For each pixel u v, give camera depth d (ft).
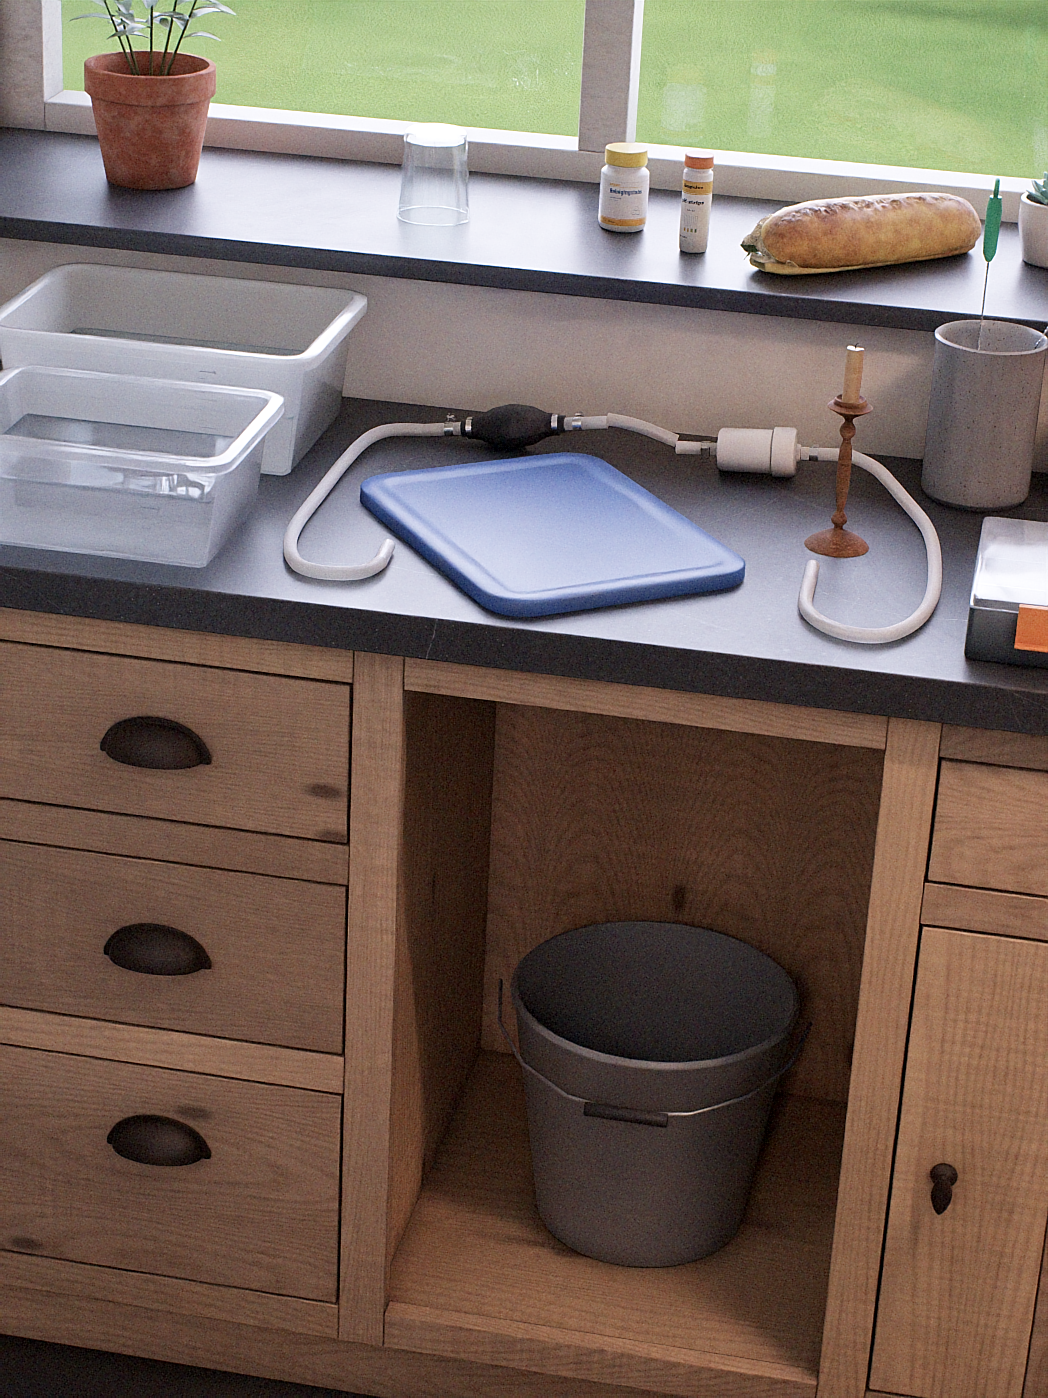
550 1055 9.109
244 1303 9.199
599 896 10.235
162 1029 8.852
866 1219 8.608
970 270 9.586
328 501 8.832
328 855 8.478
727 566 8.361
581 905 10.264
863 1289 8.709
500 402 9.664
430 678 8.180
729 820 10.012
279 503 8.797
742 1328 9.119
